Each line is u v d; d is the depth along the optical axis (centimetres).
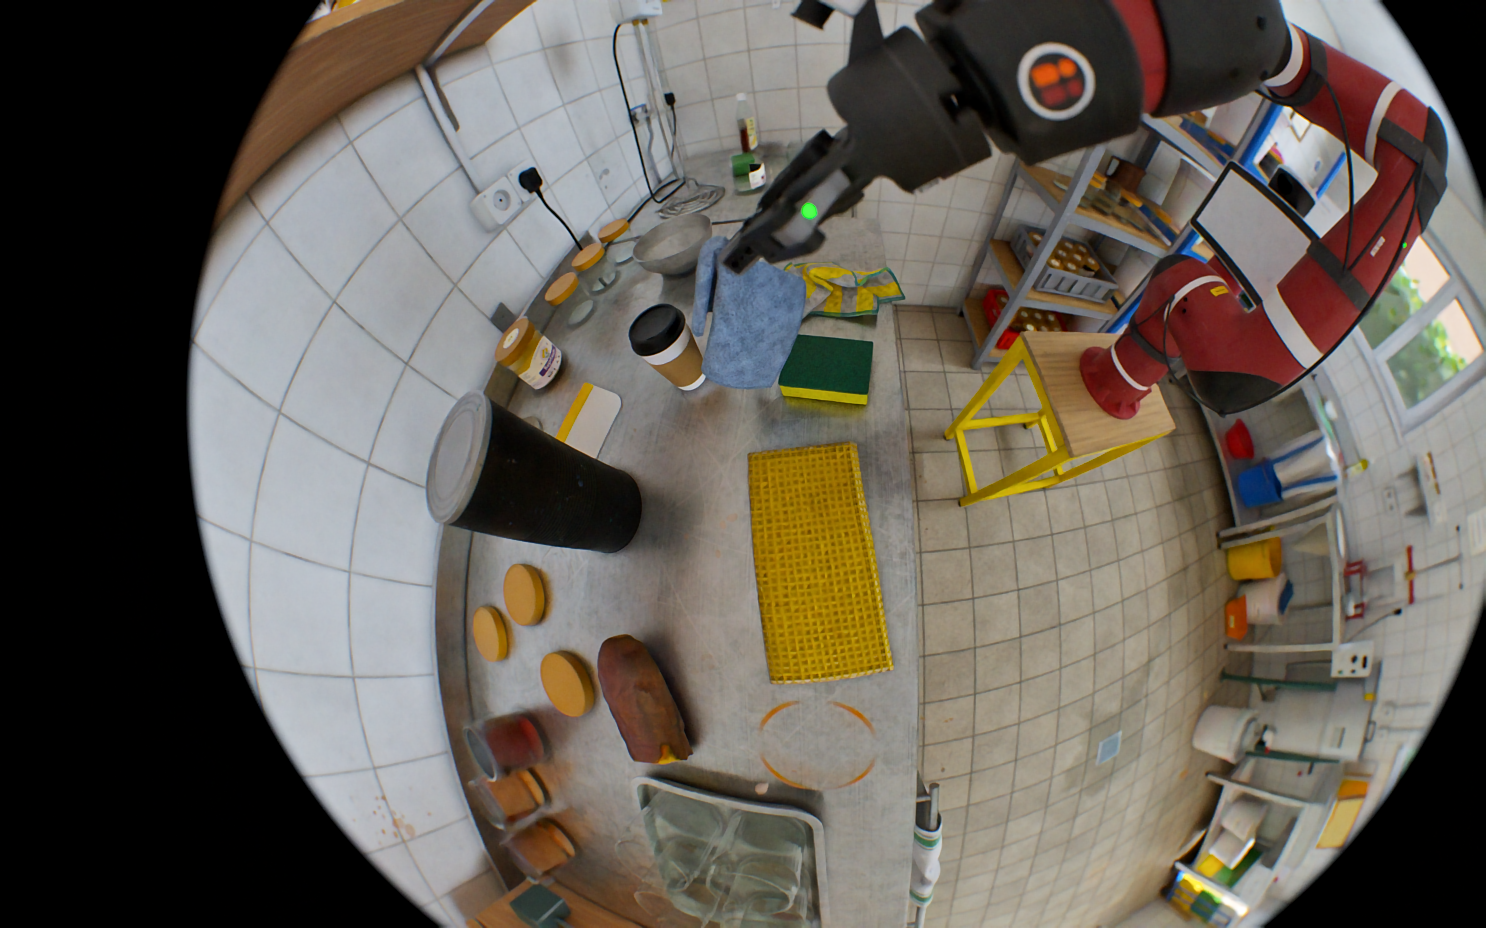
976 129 8.1
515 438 13.0
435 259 14.5
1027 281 89.1
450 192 13.0
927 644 85.6
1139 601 84.8
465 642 12.9
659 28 35.9
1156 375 43.3
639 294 43.0
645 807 9.0
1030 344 62.0
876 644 22.1
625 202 59.1
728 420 32.8
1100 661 74.5
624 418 32.3
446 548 16.0
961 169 10.8
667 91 53.3
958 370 139.7
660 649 20.7
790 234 10.9
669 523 27.0
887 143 9.1
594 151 41.6
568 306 42.6
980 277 139.1
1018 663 79.6
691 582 24.4
